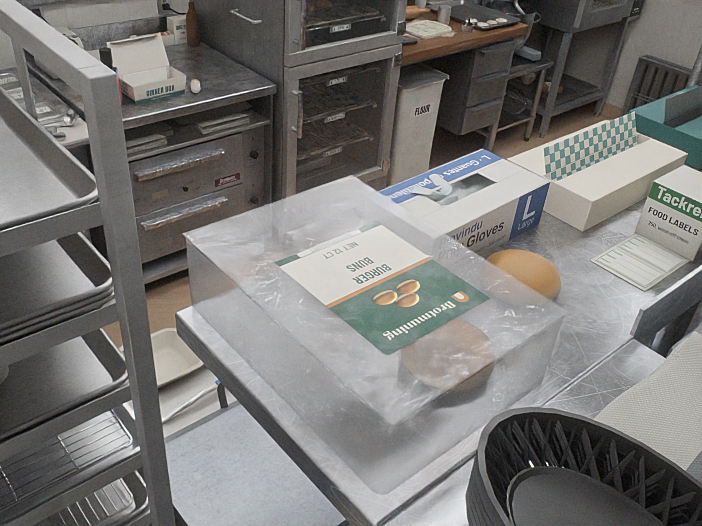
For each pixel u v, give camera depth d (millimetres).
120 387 839
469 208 880
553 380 738
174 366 1530
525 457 567
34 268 786
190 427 1258
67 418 776
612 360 770
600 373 752
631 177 1026
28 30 658
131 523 945
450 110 4018
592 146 1079
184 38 3242
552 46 5383
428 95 3645
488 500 497
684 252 947
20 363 857
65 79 621
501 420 551
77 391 827
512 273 839
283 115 3002
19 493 850
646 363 770
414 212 862
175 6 3293
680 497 522
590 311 839
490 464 538
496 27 3779
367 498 602
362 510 593
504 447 563
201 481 1131
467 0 4356
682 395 722
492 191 920
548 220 1006
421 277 701
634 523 532
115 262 691
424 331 634
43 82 2825
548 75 5303
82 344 892
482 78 3891
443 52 3522
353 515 606
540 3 4446
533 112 4637
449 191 916
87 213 665
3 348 678
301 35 2745
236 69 3030
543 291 829
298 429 659
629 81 5001
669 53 4716
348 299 664
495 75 3945
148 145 2736
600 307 847
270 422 678
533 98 4599
